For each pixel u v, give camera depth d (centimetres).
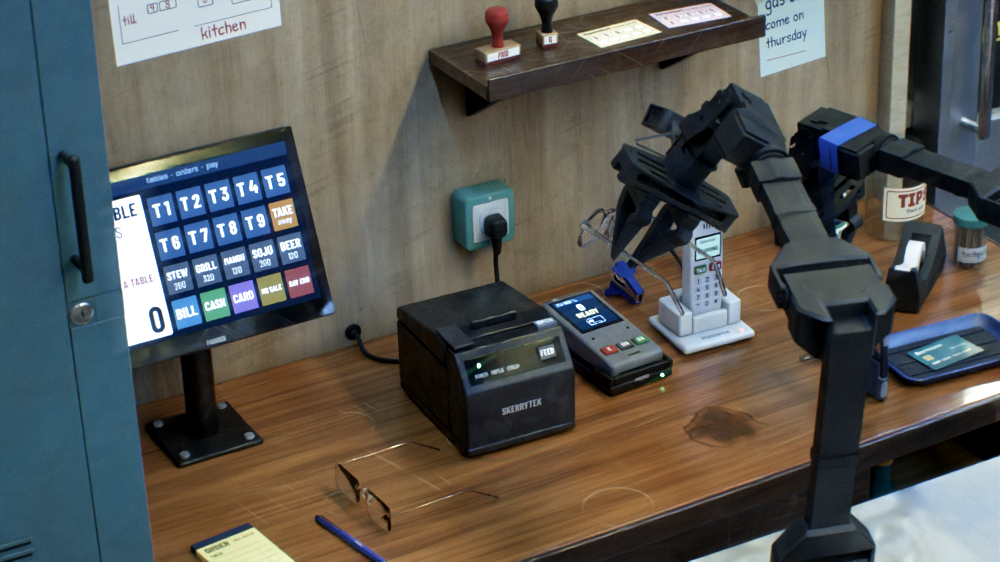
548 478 265.1
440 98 286.6
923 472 322.9
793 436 271.5
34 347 222.2
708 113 237.9
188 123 270.6
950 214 334.6
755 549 254.4
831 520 223.5
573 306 291.1
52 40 210.4
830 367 212.1
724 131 231.4
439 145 289.4
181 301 260.6
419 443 269.3
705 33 283.2
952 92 324.0
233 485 265.7
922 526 257.2
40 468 227.9
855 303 211.2
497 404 267.3
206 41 267.4
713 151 239.5
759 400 279.3
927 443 274.6
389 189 288.3
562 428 273.1
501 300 277.5
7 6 206.8
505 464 268.1
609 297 304.6
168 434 275.1
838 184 277.4
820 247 218.4
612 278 305.4
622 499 260.5
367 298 293.2
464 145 291.2
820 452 218.0
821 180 270.9
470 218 291.6
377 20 277.7
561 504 260.0
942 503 261.2
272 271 265.5
